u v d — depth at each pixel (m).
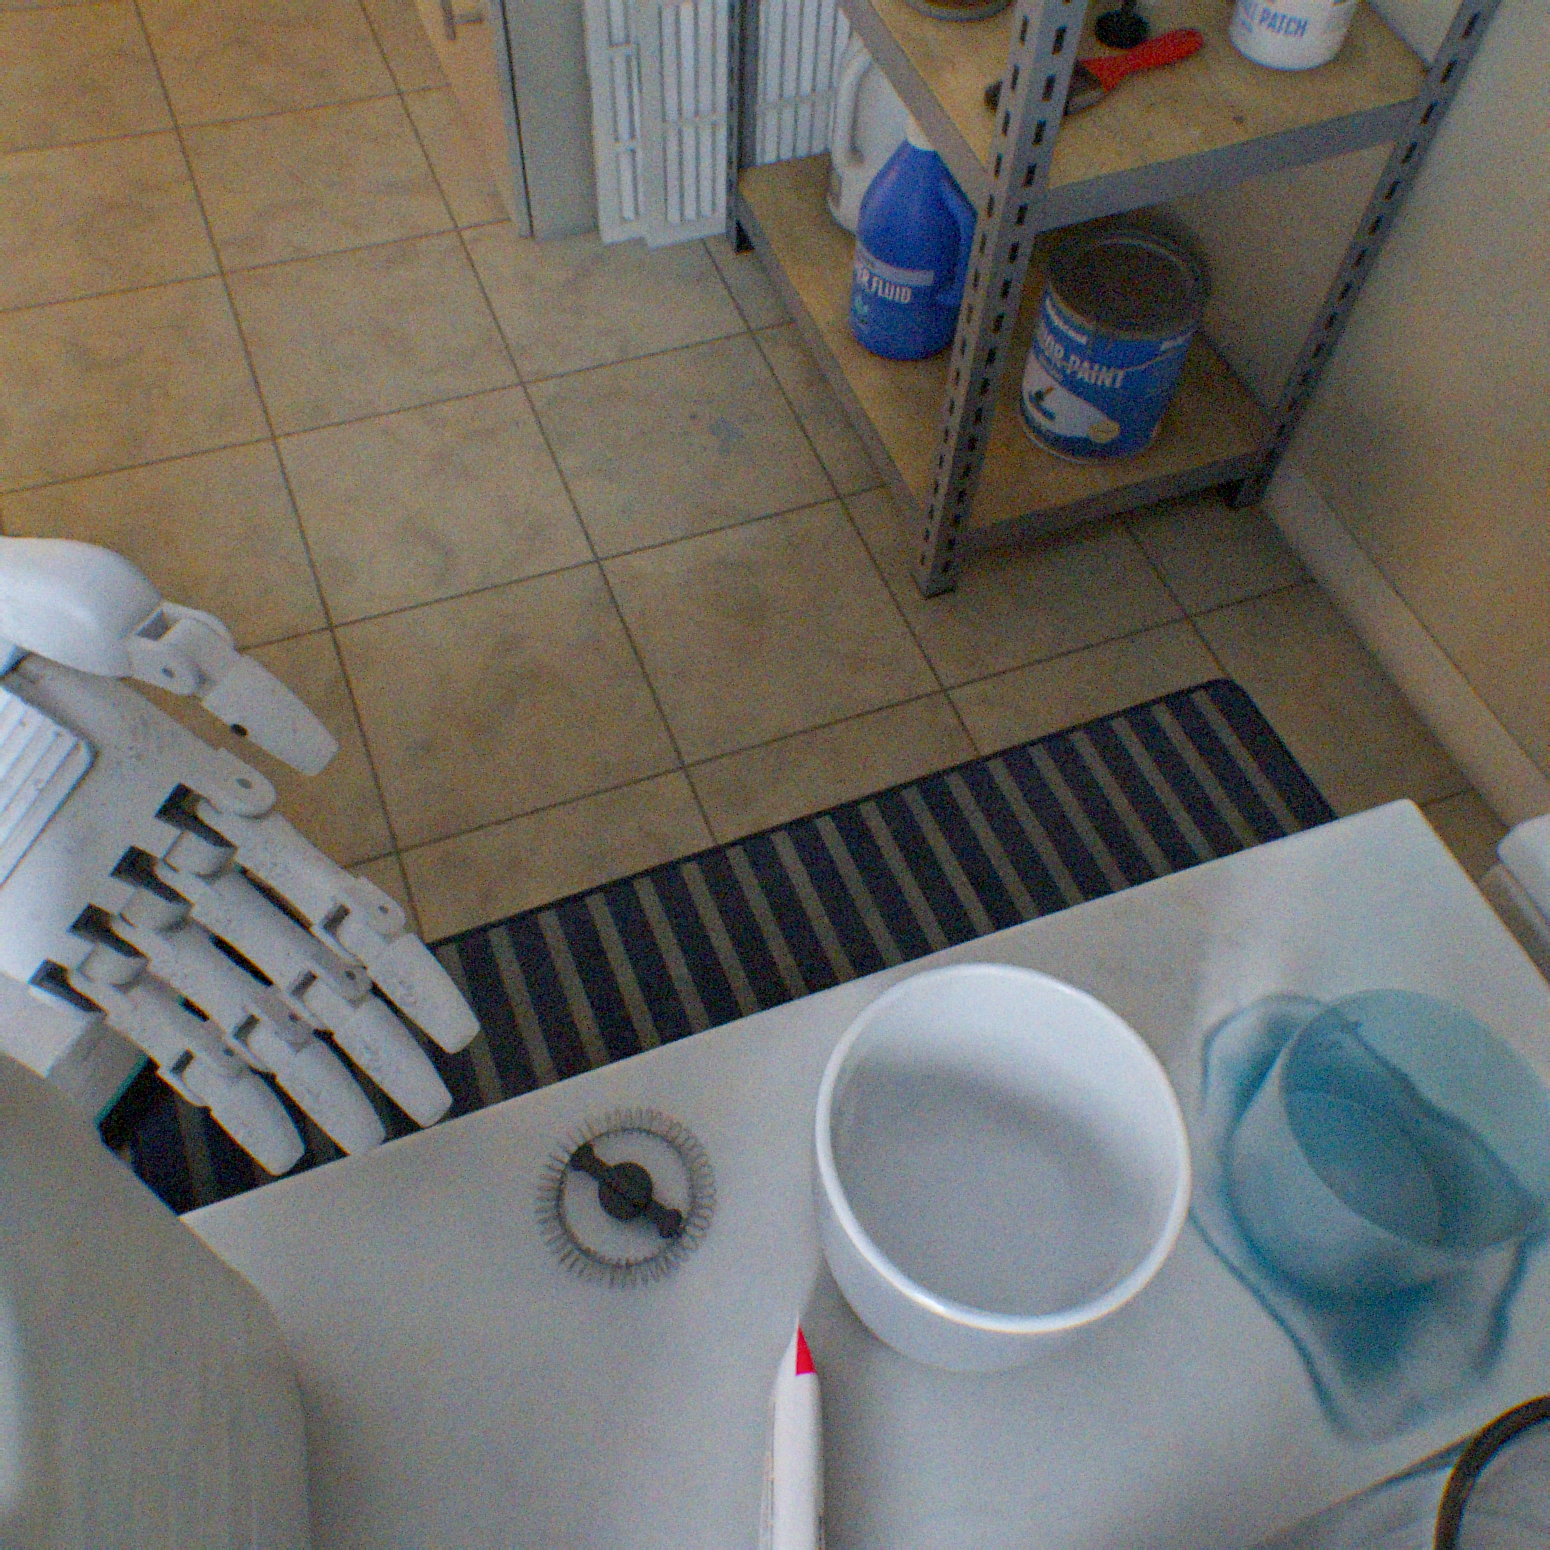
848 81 1.698
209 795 0.357
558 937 1.457
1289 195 1.624
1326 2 1.329
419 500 1.765
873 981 0.449
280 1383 0.356
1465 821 1.575
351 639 1.651
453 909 1.475
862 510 1.785
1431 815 1.577
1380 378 1.568
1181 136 1.327
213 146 2.095
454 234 2.023
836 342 1.794
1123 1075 0.359
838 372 1.777
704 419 1.857
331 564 1.707
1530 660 1.484
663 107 1.880
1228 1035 0.444
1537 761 1.515
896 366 1.775
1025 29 1.167
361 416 1.835
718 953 1.454
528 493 1.779
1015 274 1.346
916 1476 0.377
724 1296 0.398
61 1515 0.221
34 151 2.068
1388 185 1.438
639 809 1.545
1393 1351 0.398
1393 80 1.376
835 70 1.930
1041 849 1.532
